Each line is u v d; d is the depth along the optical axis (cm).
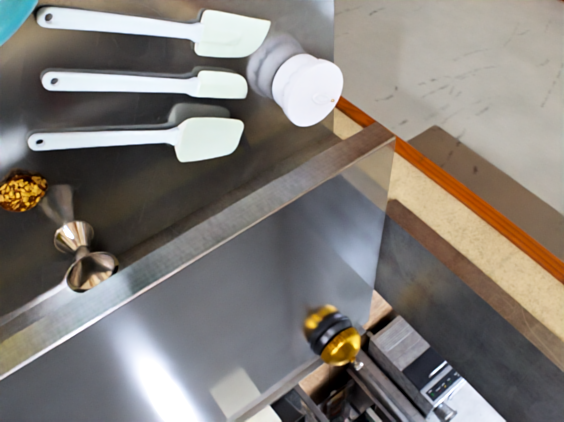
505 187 78.9
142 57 47.1
